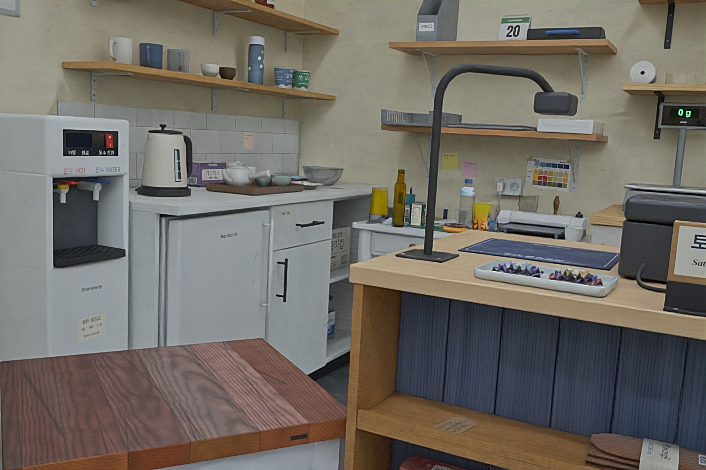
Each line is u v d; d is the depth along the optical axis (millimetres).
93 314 2081
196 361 1472
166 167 2351
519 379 1195
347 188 3158
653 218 1113
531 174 3100
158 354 1503
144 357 1479
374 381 1224
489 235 1597
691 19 2748
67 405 1209
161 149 2345
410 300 1276
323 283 2991
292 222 2717
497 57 3119
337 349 3282
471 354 1232
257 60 3025
